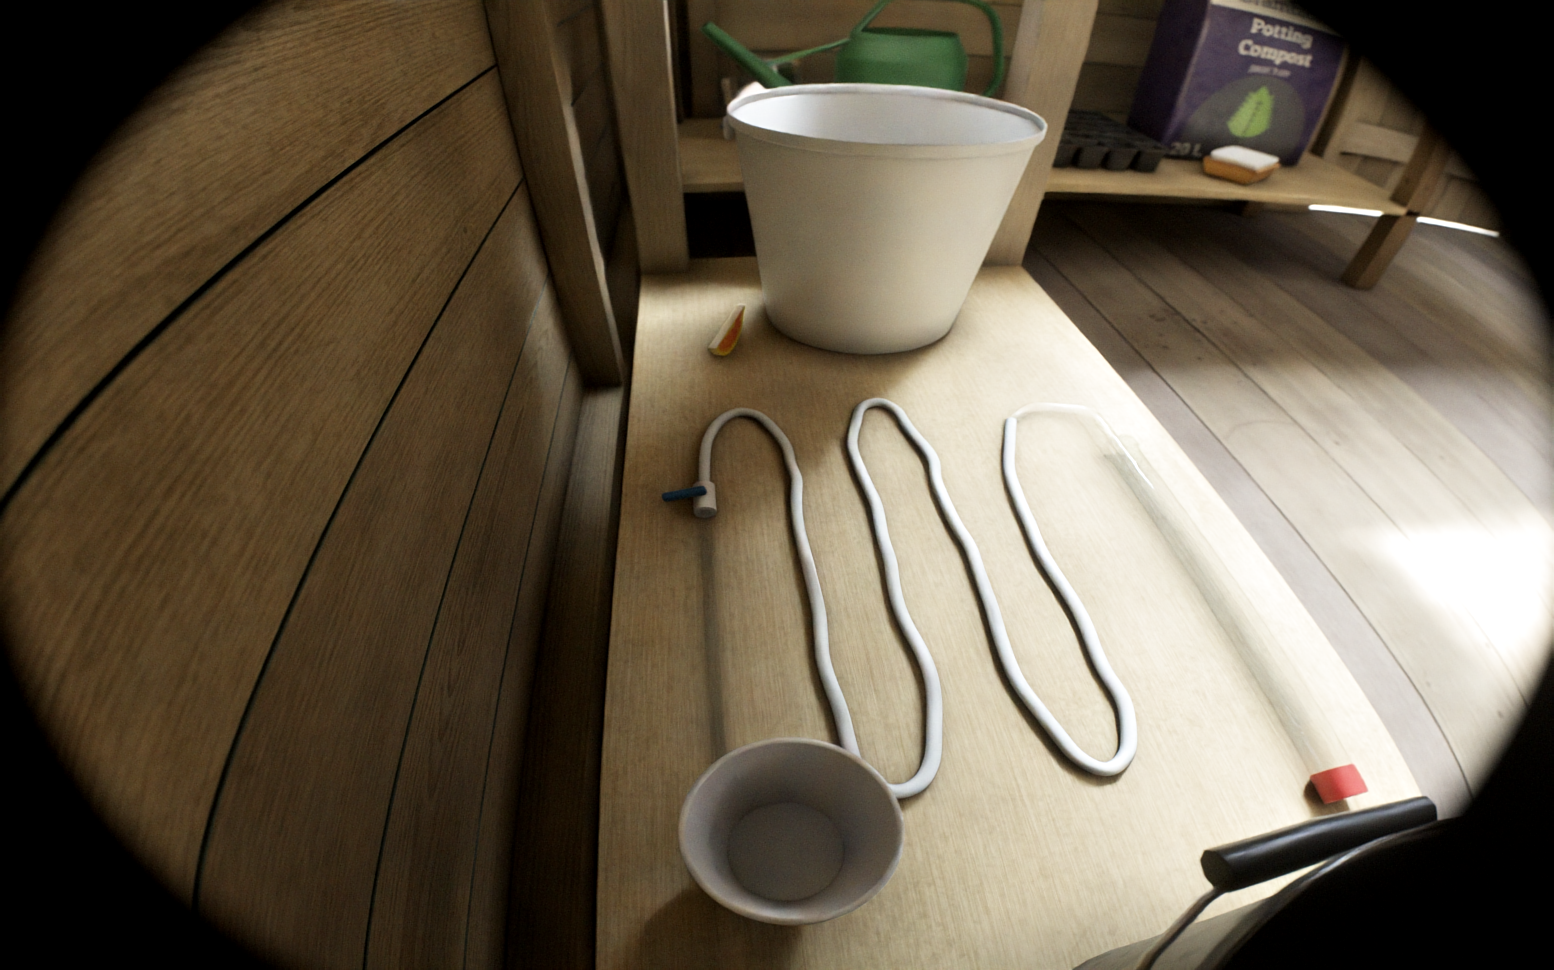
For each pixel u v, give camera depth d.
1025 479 0.581
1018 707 0.419
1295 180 1.115
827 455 0.602
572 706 0.520
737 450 0.606
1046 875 0.340
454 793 0.361
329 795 0.245
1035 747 0.398
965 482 0.577
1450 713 0.541
